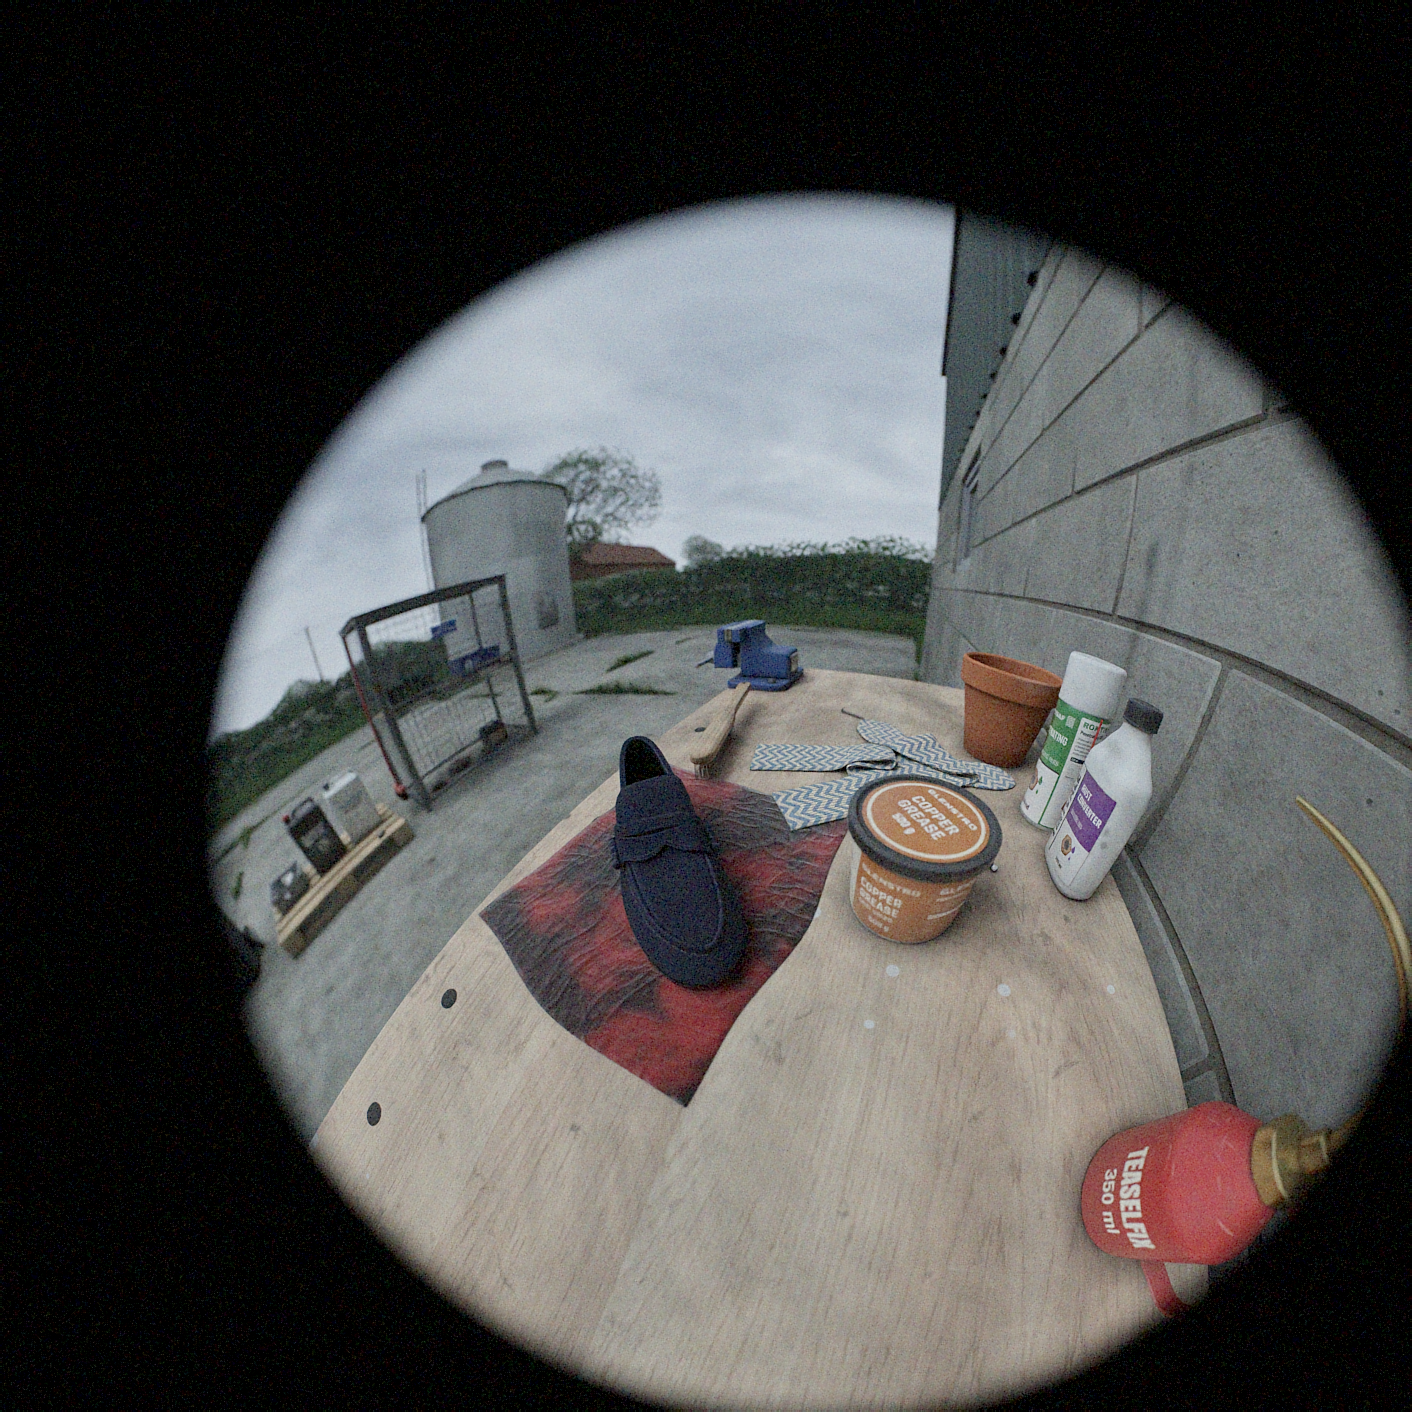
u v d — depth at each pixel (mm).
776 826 352
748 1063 174
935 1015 203
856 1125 147
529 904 243
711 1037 184
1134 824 221
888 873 210
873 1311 58
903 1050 184
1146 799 208
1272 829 119
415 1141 65
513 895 247
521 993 179
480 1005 160
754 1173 121
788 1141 138
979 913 273
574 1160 104
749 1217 100
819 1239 92
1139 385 125
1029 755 527
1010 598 802
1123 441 203
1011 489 697
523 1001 175
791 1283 71
